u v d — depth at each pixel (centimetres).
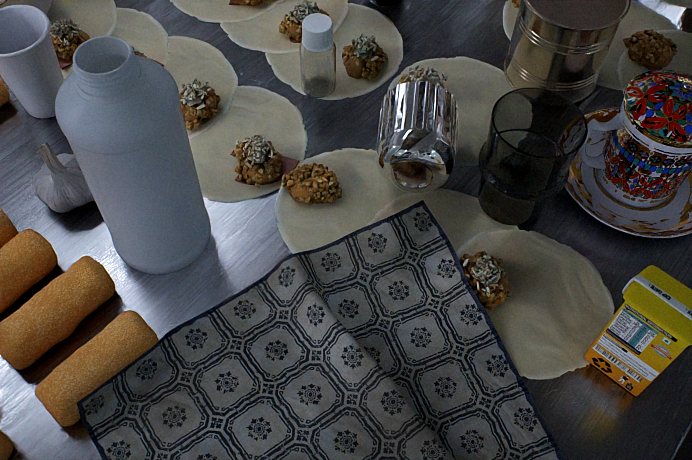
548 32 69.5
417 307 62.7
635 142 62.5
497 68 79.6
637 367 55.9
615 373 58.5
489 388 58.8
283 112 75.3
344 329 59.0
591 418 57.7
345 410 57.4
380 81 78.1
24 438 55.9
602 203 68.6
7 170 70.5
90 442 55.8
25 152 71.8
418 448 55.1
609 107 76.7
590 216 68.7
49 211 67.8
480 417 57.4
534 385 59.1
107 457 55.1
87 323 61.5
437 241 64.3
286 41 81.2
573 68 72.2
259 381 58.7
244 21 83.1
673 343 51.2
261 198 69.2
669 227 67.0
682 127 59.8
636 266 65.7
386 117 67.1
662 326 50.9
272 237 66.7
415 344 60.8
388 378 57.4
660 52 78.7
